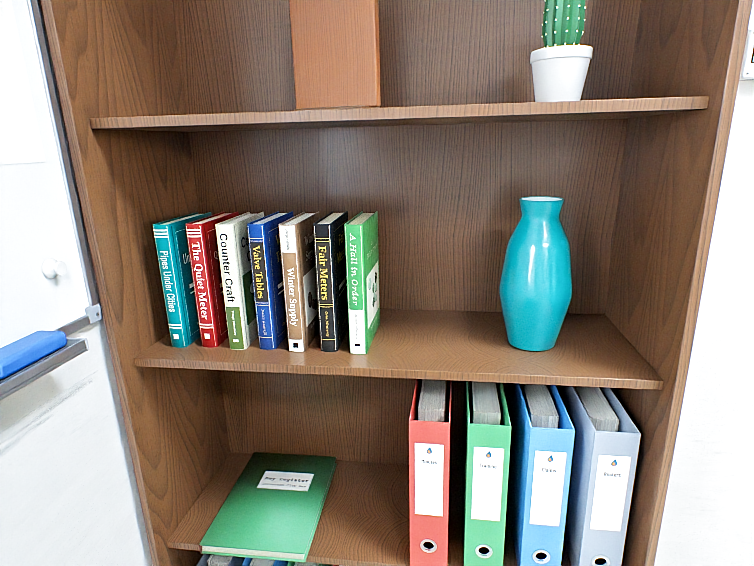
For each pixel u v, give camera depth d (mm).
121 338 848
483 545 884
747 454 1101
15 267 663
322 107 865
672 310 727
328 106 891
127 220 858
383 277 1084
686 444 1115
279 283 916
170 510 1010
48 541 744
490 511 861
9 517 676
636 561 846
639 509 837
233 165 1060
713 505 1149
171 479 1011
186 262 915
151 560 1007
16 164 662
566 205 985
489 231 1022
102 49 790
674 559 1206
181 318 906
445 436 831
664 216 760
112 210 820
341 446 1229
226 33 984
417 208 1030
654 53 808
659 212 778
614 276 983
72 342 700
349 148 1014
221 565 1080
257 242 843
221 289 932
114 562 894
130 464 934
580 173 964
